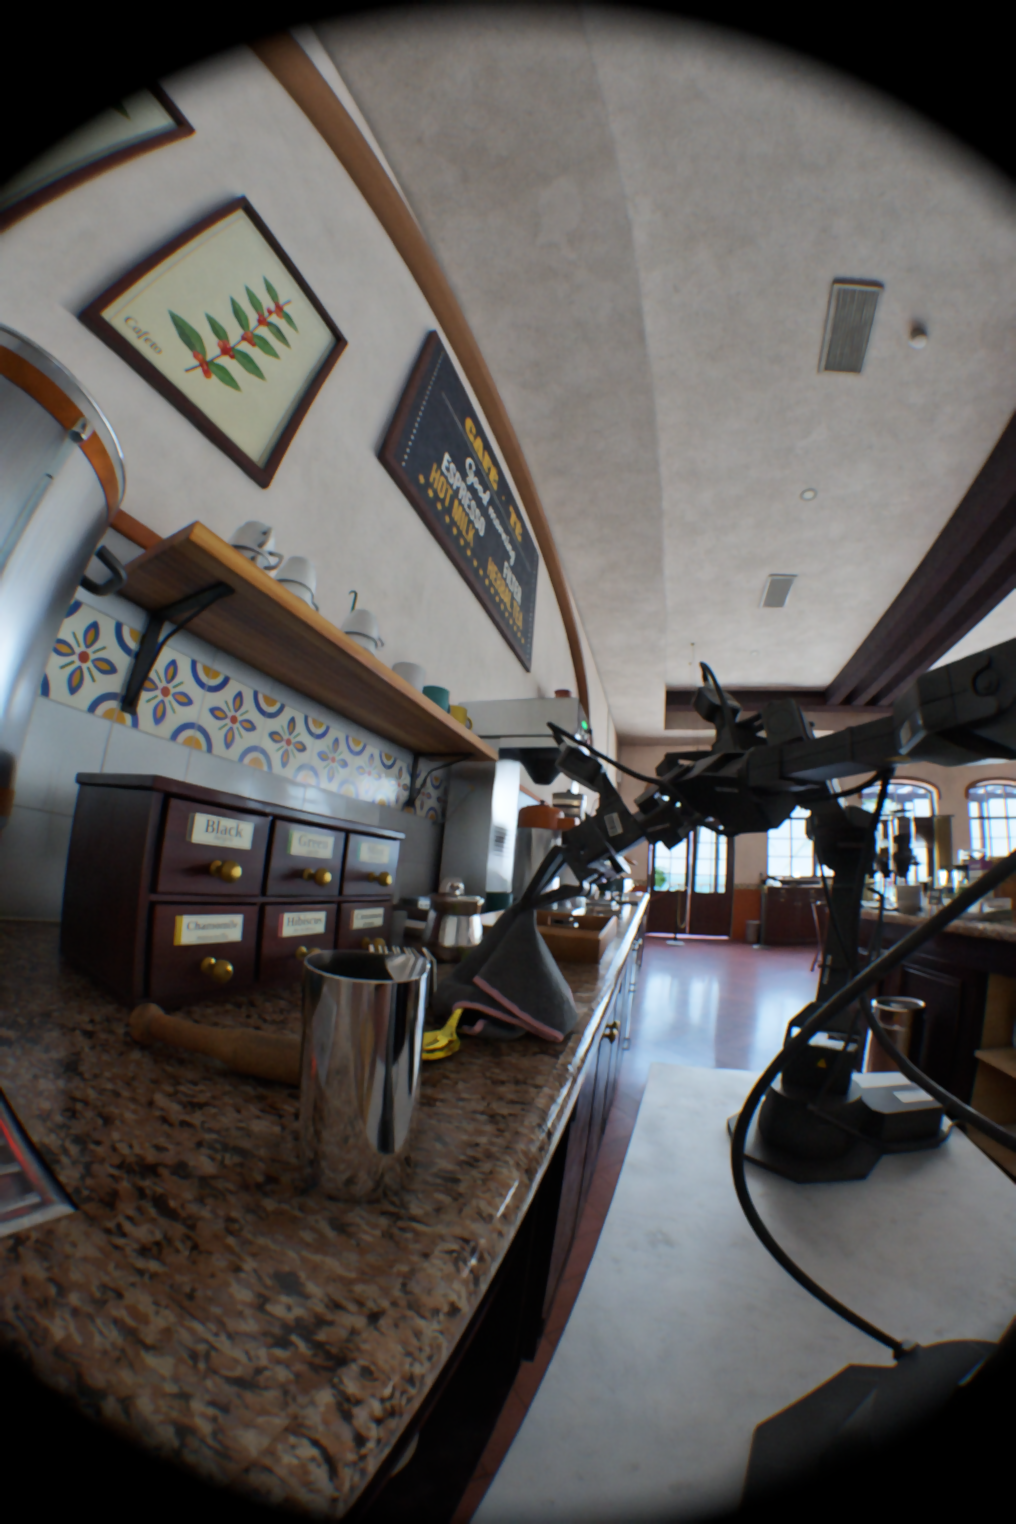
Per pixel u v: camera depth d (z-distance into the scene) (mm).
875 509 2662
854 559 3283
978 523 2167
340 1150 147
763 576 3841
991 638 3704
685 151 818
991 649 119
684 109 629
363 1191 145
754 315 1562
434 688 1136
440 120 649
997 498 1887
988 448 1725
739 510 3090
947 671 136
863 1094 409
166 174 282
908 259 929
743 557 3638
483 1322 450
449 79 491
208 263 459
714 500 3045
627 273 1263
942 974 1232
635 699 6238
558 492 2728
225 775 726
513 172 865
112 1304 53
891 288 1117
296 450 820
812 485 2645
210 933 346
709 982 3998
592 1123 829
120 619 513
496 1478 67
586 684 4110
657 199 1075
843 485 2550
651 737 7877
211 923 348
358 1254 112
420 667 1025
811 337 1577
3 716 205
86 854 335
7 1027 170
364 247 850
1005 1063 784
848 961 446
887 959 119
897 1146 306
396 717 1034
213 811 358
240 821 388
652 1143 441
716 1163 384
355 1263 107
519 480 2295
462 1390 344
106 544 469
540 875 427
